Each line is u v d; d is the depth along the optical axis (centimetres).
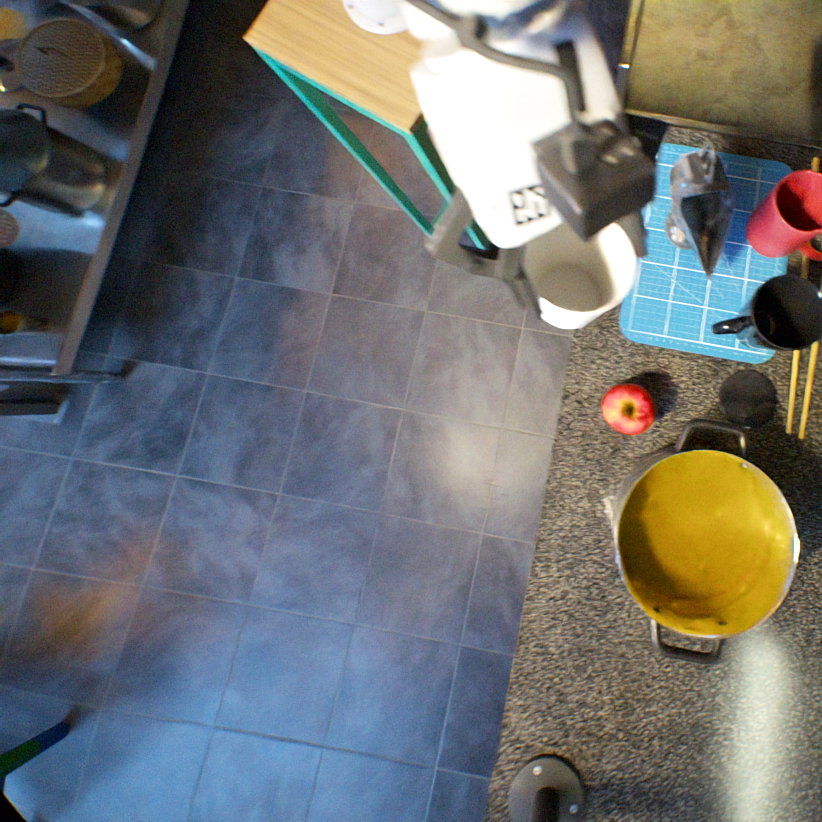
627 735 55.4
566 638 56.9
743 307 55.8
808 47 78.4
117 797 136.0
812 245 63.4
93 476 148.1
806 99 77.1
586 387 61.0
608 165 19.3
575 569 57.9
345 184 160.8
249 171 161.7
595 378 61.2
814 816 54.2
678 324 61.8
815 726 55.4
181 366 152.6
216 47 168.1
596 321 62.2
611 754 55.1
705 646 56.6
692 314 61.9
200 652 140.8
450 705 138.1
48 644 141.6
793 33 78.8
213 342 153.6
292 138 163.2
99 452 149.1
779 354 61.4
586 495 59.2
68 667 140.7
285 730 137.7
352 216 159.1
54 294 135.5
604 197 18.7
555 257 38.0
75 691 139.8
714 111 77.0
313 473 147.6
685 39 78.8
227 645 141.0
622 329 61.7
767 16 79.3
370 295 155.3
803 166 64.9
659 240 63.3
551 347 152.4
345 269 156.6
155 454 148.8
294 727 137.8
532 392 150.5
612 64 166.1
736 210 63.8
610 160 19.4
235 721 138.2
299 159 162.1
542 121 22.3
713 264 57.1
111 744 137.8
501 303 154.6
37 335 132.4
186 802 135.6
